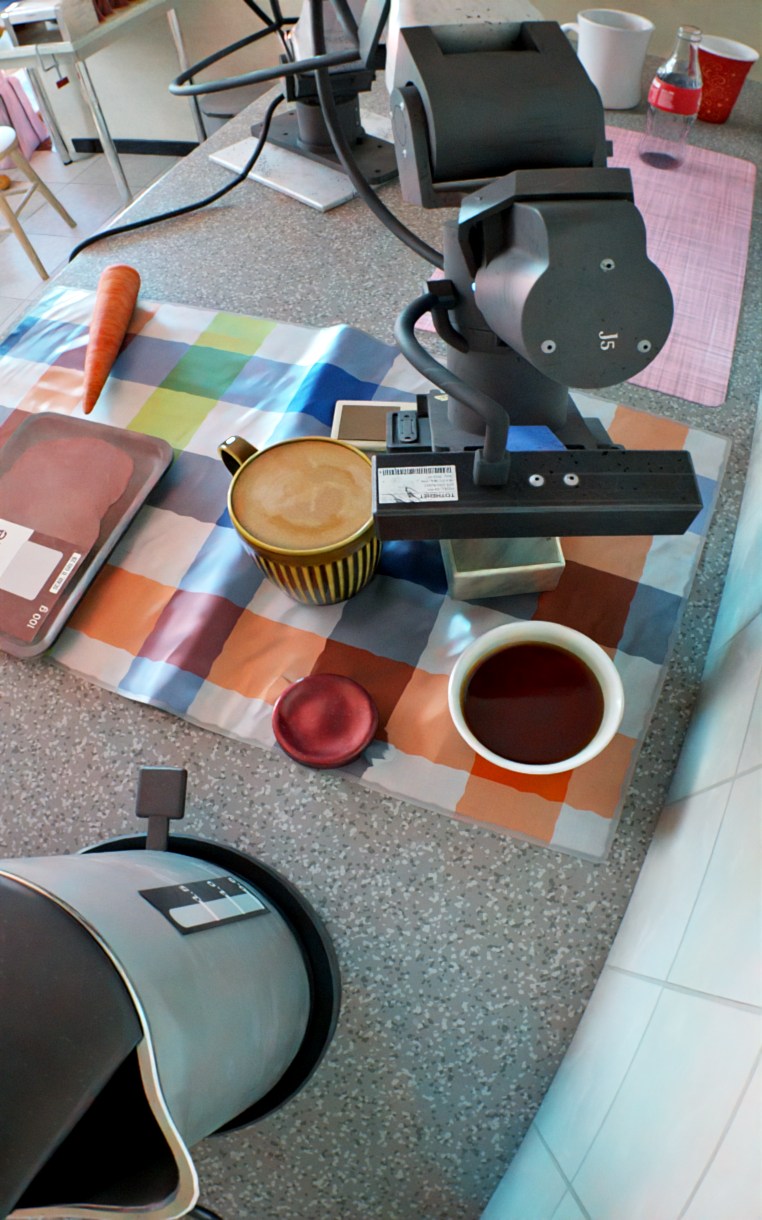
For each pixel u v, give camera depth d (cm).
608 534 28.7
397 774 40.5
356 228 61.9
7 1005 16.3
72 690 43.9
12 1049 15.7
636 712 41.0
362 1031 34.5
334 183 64.4
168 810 36.3
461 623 44.0
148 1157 21.0
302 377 52.9
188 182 67.9
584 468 27.4
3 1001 16.3
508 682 38.0
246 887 33.5
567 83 22.9
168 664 42.9
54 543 47.0
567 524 27.9
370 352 54.1
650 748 40.1
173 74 193.6
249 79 32.7
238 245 61.9
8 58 144.3
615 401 51.1
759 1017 17.5
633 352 24.3
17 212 181.6
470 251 25.7
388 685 42.8
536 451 27.8
